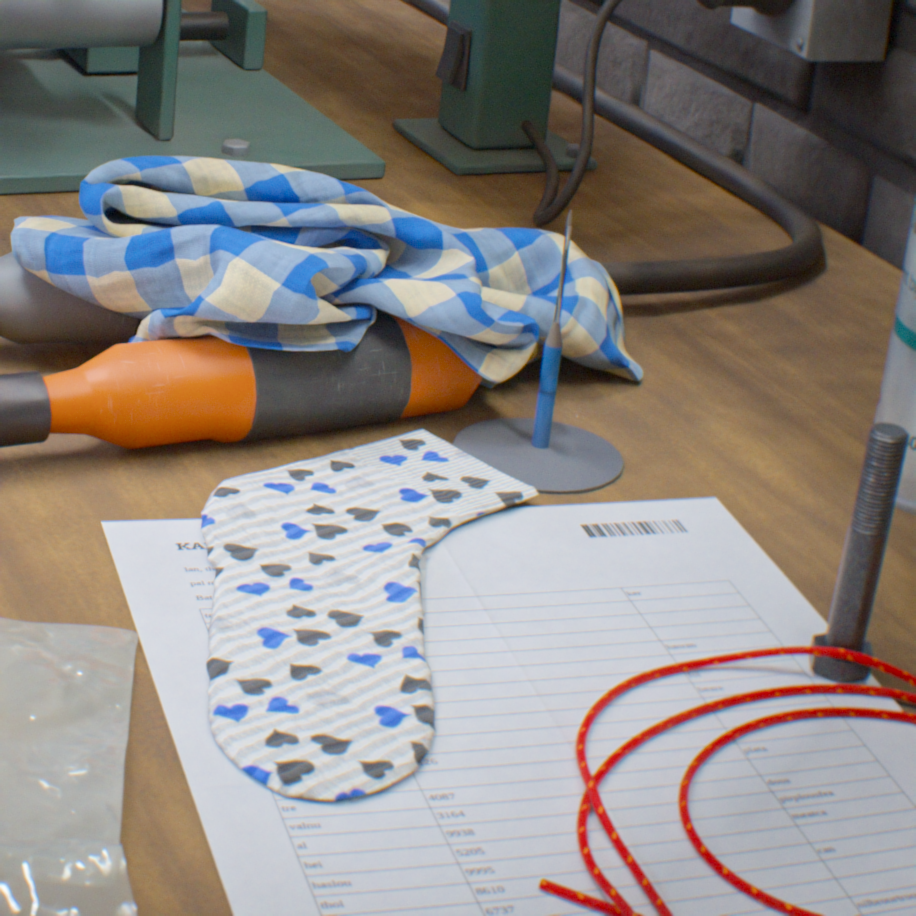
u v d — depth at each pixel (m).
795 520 0.703
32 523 0.668
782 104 1.075
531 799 0.535
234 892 0.490
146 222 0.788
